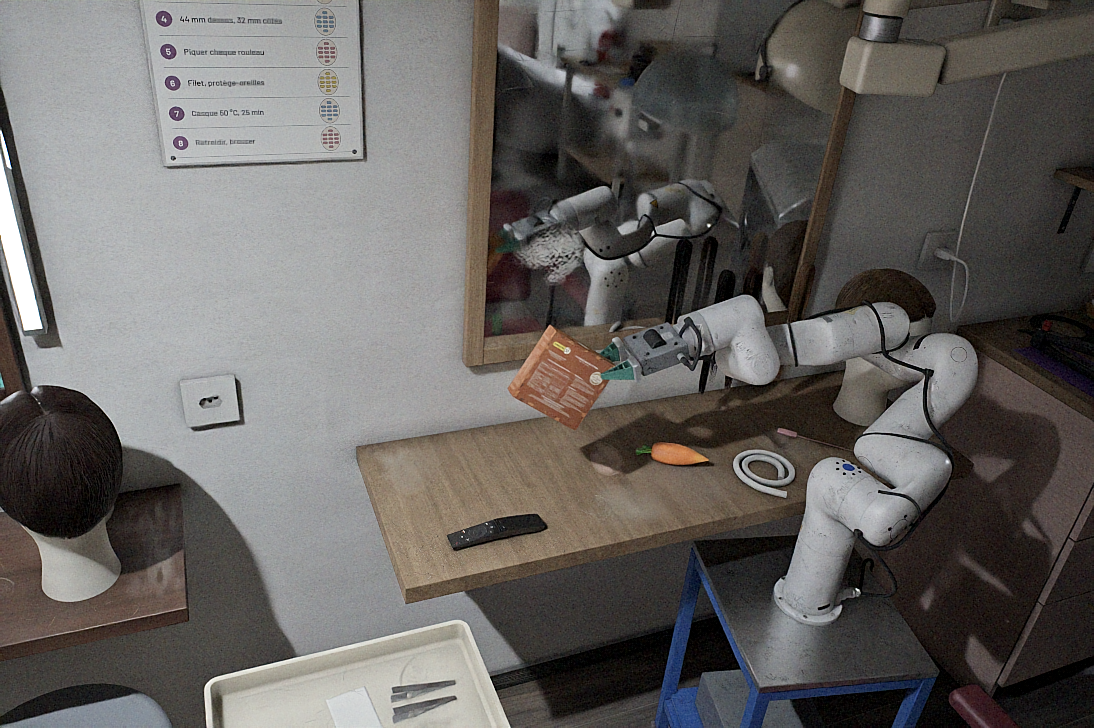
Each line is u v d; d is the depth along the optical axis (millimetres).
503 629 2094
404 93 1374
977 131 1874
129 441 1491
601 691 2208
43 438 1145
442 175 1466
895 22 1156
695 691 1961
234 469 1596
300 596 1805
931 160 1865
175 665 1770
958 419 2208
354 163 1399
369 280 1511
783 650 1518
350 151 1379
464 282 1583
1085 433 1887
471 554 1433
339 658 1196
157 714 1439
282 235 1413
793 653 1513
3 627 1255
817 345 1493
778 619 1581
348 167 1399
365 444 1678
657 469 1679
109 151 1257
